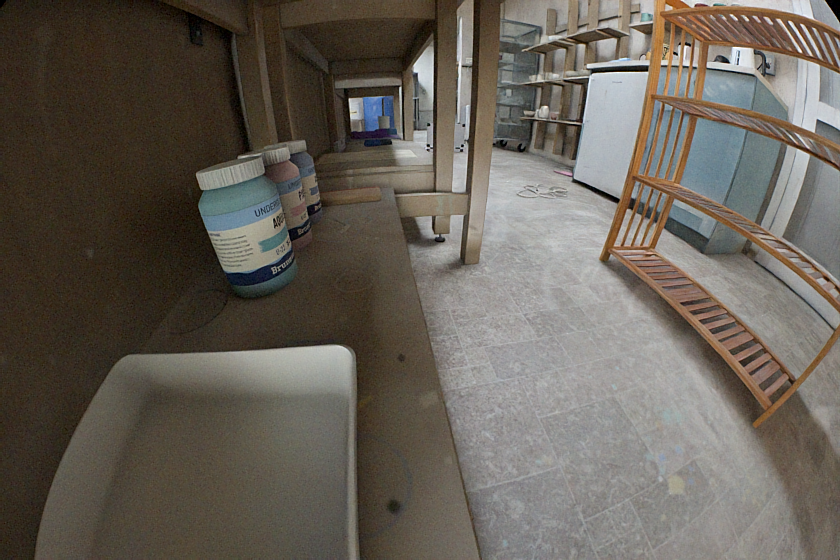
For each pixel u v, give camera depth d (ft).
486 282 2.402
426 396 0.635
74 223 0.497
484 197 2.258
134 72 0.617
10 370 0.235
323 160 3.164
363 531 0.390
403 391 0.648
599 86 4.341
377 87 7.279
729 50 2.099
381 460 0.506
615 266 2.646
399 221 1.571
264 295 0.964
